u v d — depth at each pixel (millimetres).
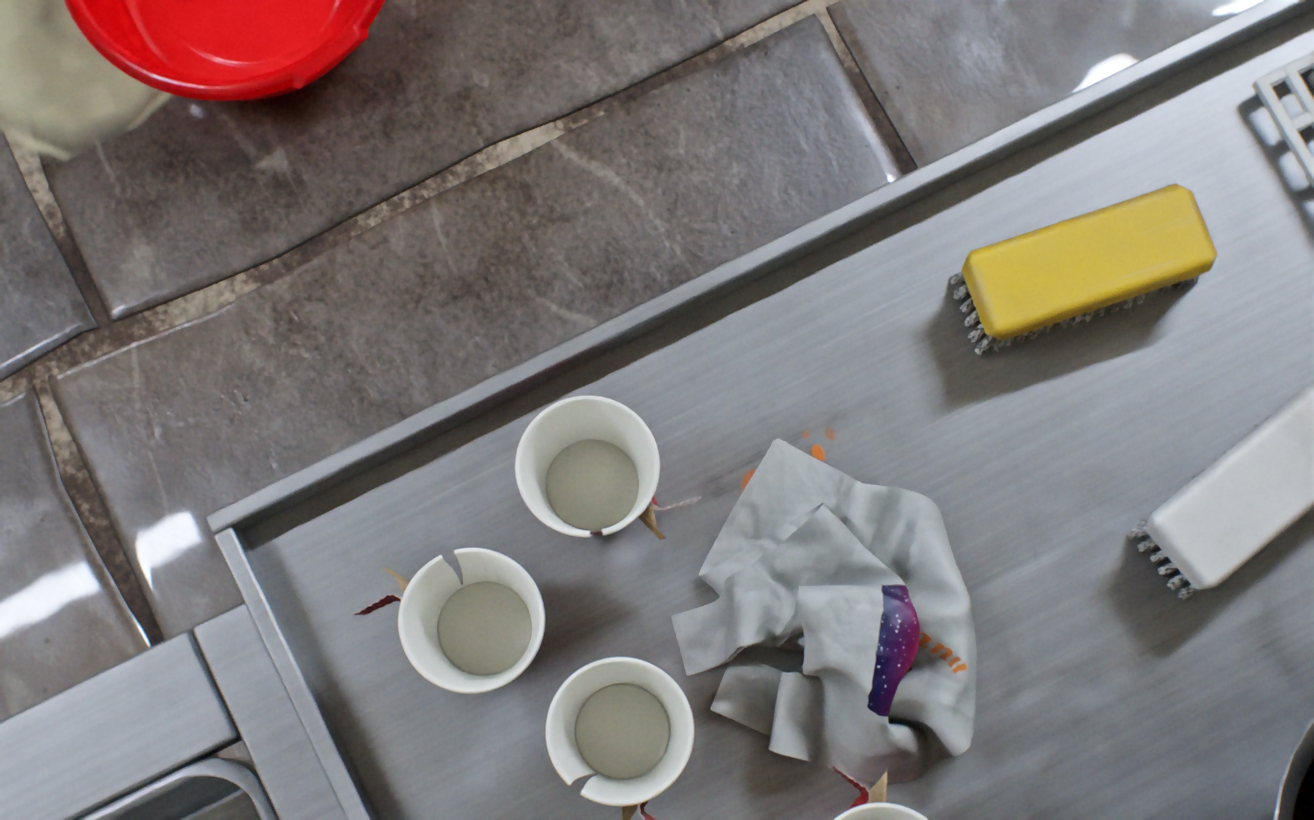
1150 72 1251
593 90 2221
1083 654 1220
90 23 2090
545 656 1222
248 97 2085
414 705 1218
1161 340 1255
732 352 1256
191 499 2141
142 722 1257
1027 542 1233
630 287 2179
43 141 2215
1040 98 2214
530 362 1220
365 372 2164
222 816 1501
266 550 1236
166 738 1255
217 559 2129
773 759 1210
